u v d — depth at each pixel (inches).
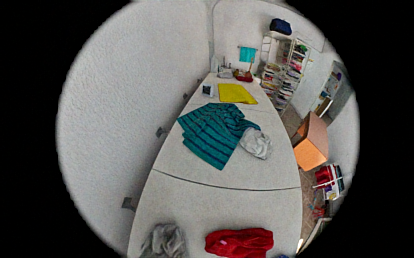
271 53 49.38
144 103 13.29
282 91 54.93
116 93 7.56
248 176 10.04
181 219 7.00
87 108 4.03
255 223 6.05
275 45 41.90
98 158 5.72
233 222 6.58
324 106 53.23
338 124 23.18
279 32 22.70
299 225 3.80
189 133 14.08
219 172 10.76
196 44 27.55
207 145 13.27
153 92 14.89
